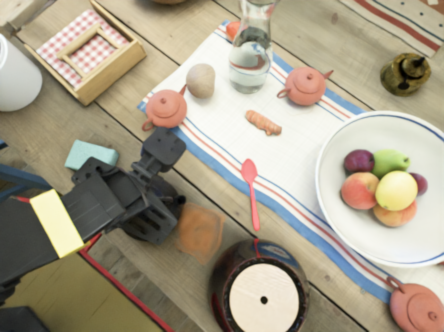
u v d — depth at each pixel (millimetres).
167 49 666
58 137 609
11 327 532
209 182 583
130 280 1242
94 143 606
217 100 630
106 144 605
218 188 580
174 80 643
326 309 520
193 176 586
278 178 584
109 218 246
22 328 531
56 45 637
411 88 607
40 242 225
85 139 608
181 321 1199
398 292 494
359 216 550
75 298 552
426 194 546
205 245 550
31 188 1351
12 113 624
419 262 461
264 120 591
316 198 573
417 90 633
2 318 536
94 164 366
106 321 542
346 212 546
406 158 479
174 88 638
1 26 672
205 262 542
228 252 488
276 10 695
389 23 1579
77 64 624
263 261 433
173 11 695
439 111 623
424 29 1571
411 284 497
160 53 664
